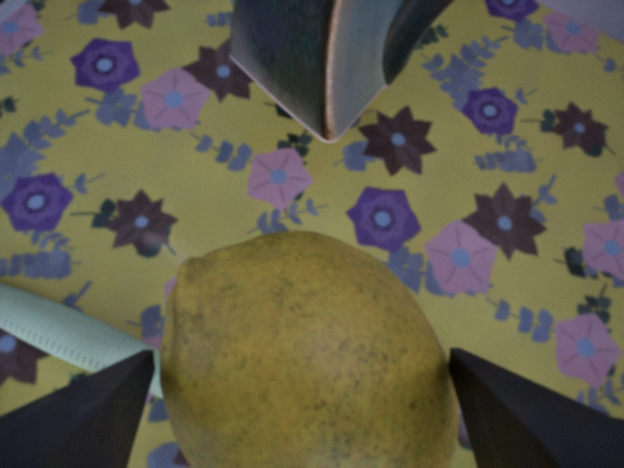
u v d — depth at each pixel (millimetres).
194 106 363
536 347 323
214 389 109
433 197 353
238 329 109
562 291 337
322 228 339
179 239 329
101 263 319
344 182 352
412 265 335
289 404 106
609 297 338
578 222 356
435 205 351
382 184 354
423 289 330
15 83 358
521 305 332
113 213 331
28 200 330
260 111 366
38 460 76
